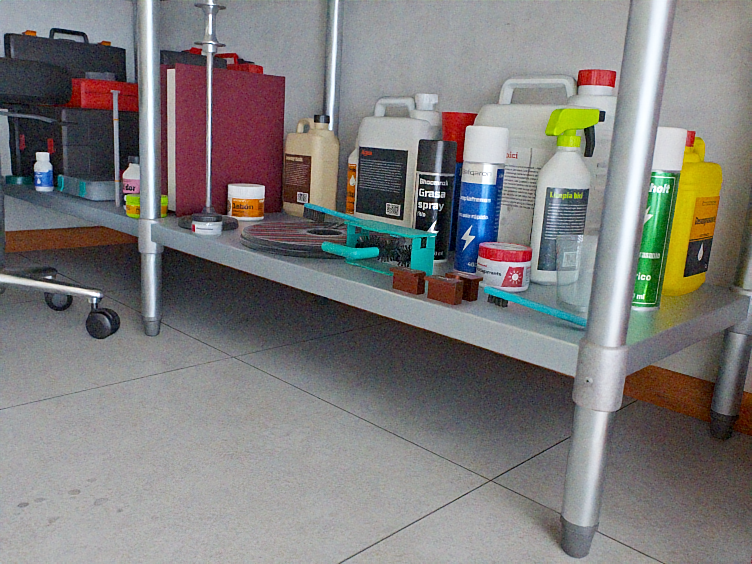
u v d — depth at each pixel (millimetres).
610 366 684
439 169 1092
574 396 716
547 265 990
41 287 1340
